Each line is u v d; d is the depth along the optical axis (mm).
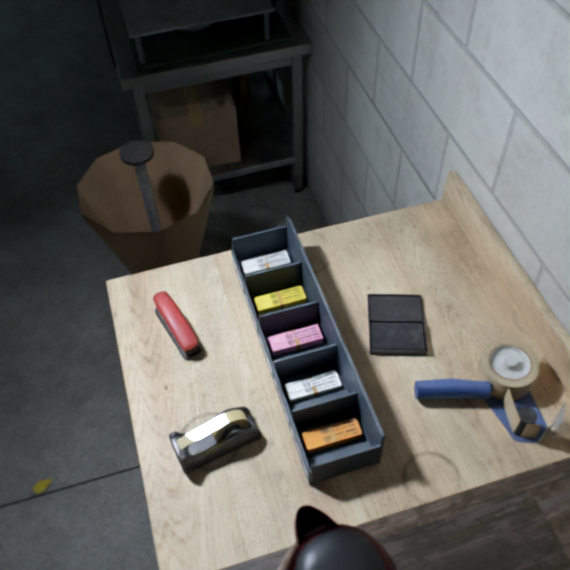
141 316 1367
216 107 2468
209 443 1167
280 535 1089
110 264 2627
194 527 1100
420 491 1127
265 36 2269
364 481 1140
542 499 1112
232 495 1132
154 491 1140
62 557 1944
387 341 1296
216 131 2535
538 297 1268
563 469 1143
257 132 2782
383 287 1395
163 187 2107
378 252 1455
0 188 2912
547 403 1221
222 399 1244
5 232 2749
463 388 1193
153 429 1211
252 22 2346
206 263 1449
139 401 1247
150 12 2191
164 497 1133
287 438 1193
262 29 2316
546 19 1059
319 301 1279
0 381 2315
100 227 1819
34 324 2460
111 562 1932
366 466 1154
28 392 2285
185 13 2181
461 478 1139
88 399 2261
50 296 2537
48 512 2028
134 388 1264
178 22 2149
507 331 1320
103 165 1997
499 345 1238
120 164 2025
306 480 1144
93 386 2291
